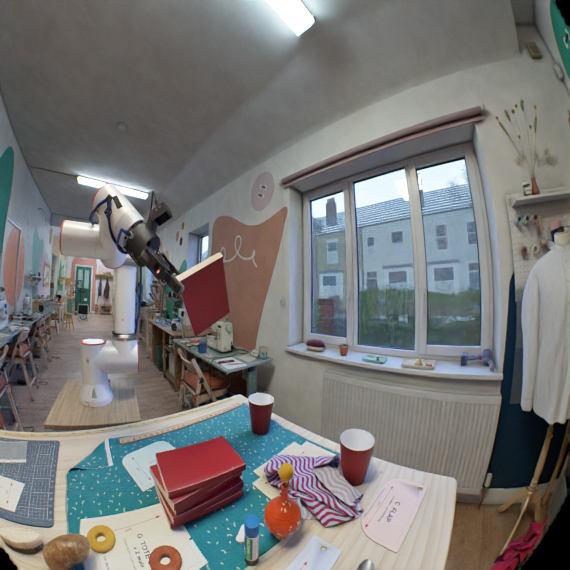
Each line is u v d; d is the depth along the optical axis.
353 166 1.882
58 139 2.112
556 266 0.484
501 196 0.920
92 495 0.277
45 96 1.405
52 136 2.013
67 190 3.576
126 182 3.652
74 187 3.514
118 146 2.603
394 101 1.497
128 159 2.951
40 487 0.206
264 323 2.436
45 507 0.173
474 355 1.130
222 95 2.019
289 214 2.294
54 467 0.283
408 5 0.957
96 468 0.355
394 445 1.216
